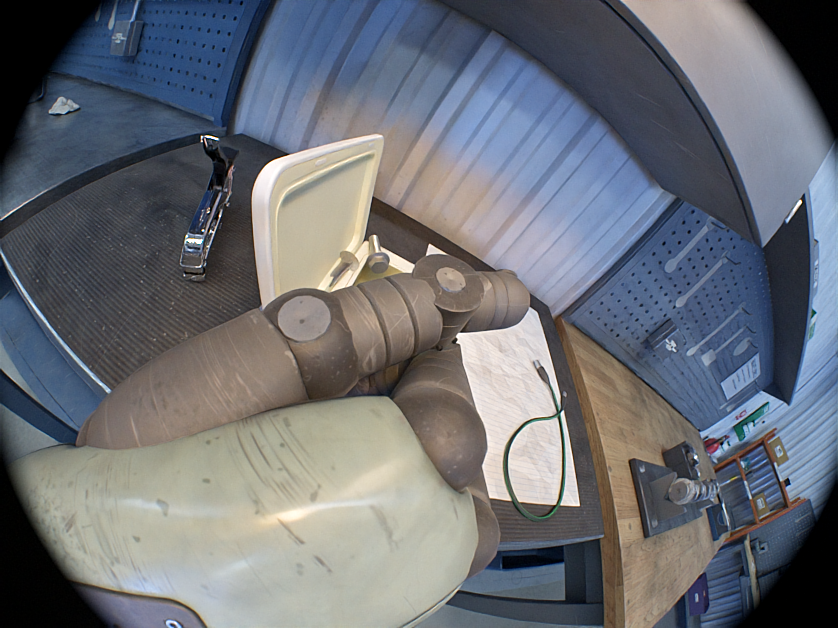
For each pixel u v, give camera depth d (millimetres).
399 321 65
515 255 613
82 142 163
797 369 377
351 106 432
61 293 98
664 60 117
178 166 279
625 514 288
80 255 125
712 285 491
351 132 474
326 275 231
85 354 100
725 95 101
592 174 458
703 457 821
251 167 379
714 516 439
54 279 95
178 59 284
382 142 233
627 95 228
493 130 438
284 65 372
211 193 213
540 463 285
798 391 759
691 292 522
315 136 482
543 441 315
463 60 359
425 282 74
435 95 412
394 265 310
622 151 404
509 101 395
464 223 575
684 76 113
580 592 263
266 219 97
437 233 574
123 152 219
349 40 336
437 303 71
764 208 150
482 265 588
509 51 334
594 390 499
